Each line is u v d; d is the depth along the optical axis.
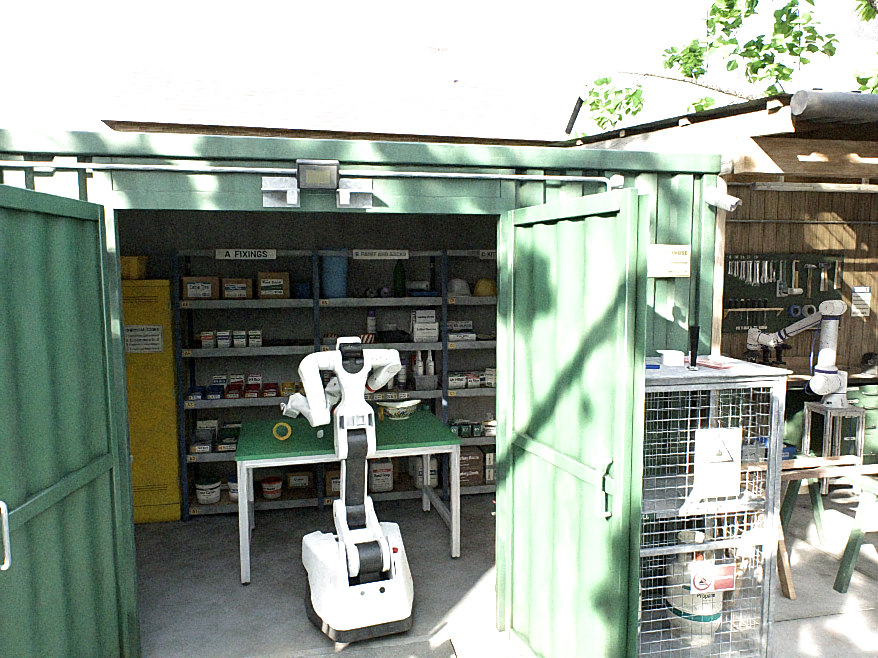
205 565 3.934
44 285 2.198
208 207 2.724
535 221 2.699
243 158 2.724
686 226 3.193
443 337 4.891
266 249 4.566
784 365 6.025
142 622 3.298
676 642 3.045
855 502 4.951
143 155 2.644
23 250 2.106
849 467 3.756
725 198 3.063
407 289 4.933
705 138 3.291
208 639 3.143
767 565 2.848
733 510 2.821
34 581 2.153
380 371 3.471
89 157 2.643
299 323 5.152
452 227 5.329
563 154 3.001
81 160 2.628
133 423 4.523
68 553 2.359
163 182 2.684
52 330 2.267
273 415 5.181
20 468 2.060
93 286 2.530
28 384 2.127
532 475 2.845
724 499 2.893
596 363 2.370
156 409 4.545
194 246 4.934
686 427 3.334
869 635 3.156
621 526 2.233
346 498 3.401
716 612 2.834
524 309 2.881
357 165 2.838
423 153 2.868
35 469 2.163
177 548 4.177
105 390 2.610
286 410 3.501
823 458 3.936
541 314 2.719
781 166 3.049
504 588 3.177
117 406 2.728
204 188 2.719
